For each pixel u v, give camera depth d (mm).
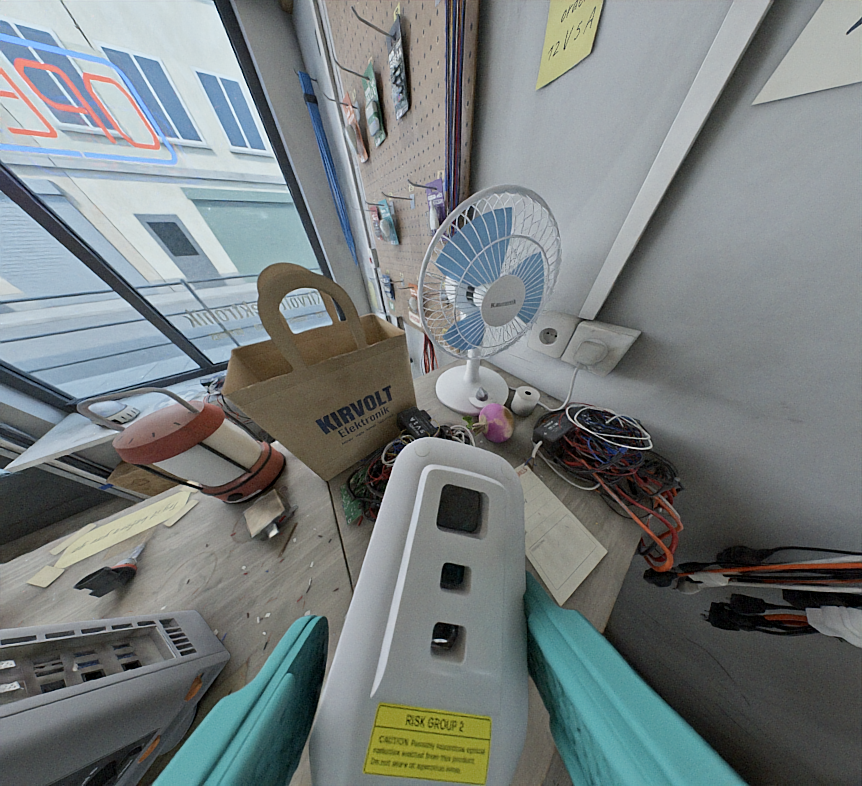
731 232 214
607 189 275
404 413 334
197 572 249
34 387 885
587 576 233
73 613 225
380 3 414
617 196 270
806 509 250
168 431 218
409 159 530
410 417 329
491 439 357
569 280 358
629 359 334
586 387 414
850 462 213
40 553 272
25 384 868
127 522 298
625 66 225
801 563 245
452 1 299
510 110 326
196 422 236
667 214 243
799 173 177
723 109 192
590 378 399
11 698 107
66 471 1026
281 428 234
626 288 301
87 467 983
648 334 302
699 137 207
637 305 299
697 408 292
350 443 326
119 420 894
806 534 258
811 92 162
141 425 219
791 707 351
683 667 509
